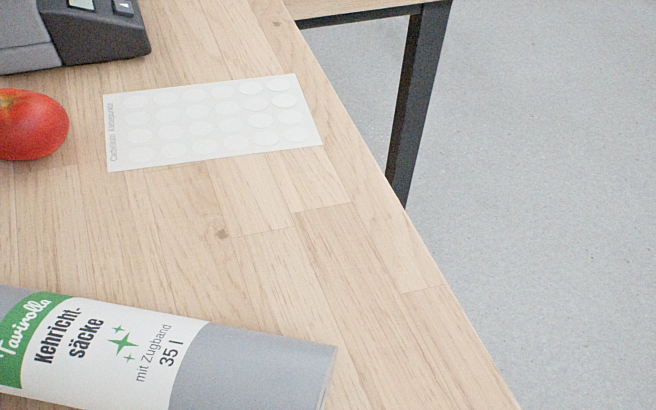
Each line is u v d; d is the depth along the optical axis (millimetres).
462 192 1650
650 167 1718
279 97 508
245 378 287
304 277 394
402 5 783
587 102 1899
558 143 1778
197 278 393
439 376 351
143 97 507
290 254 406
